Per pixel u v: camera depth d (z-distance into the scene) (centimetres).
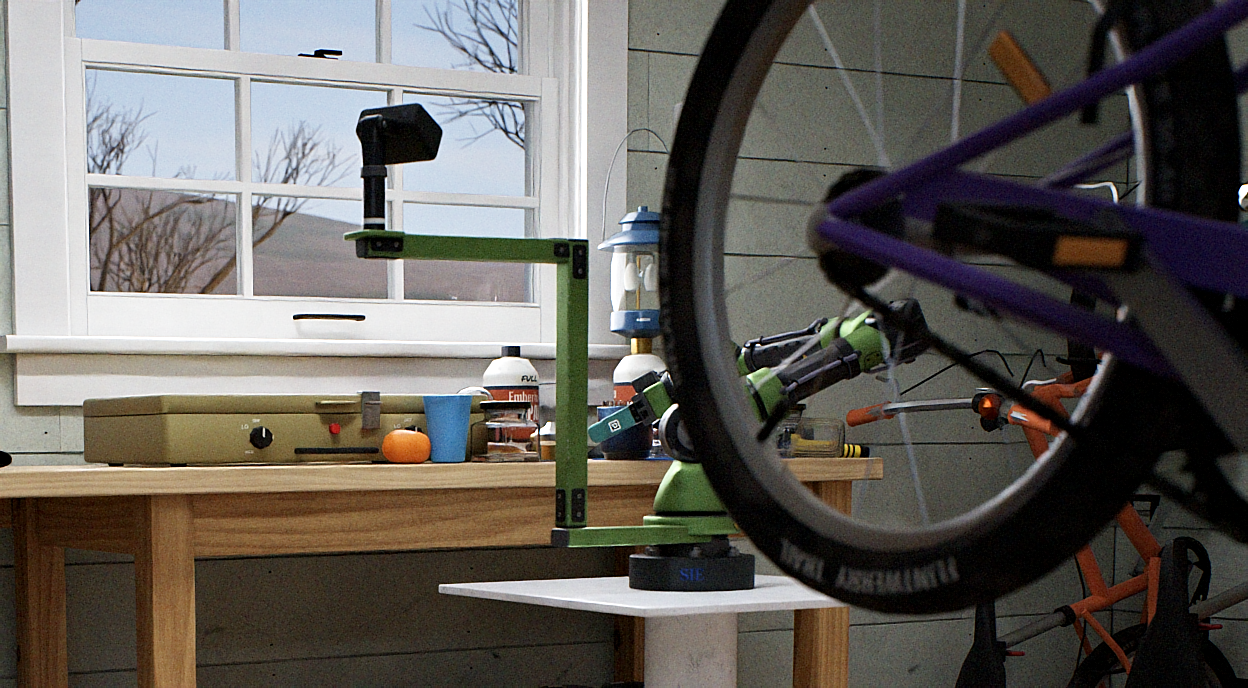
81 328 350.0
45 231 339.0
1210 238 108.8
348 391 367.0
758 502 148.3
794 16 144.8
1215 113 113.9
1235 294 107.7
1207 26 110.4
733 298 404.6
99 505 309.9
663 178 394.5
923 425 429.4
